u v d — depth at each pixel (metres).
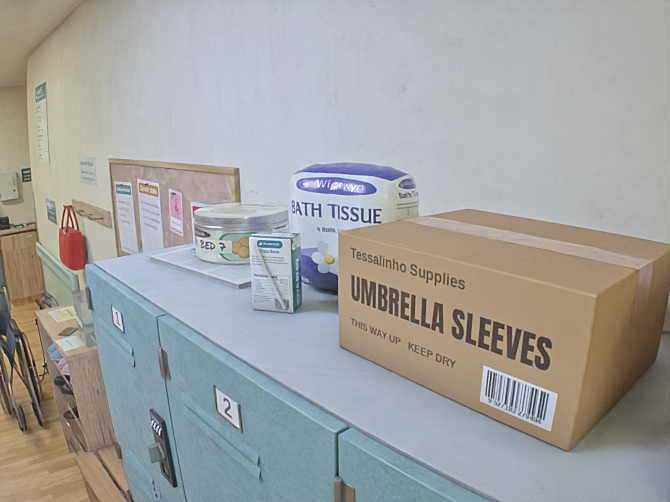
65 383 2.701
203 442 0.672
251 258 0.714
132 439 0.968
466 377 0.461
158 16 1.562
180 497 0.813
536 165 0.723
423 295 0.488
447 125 0.829
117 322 0.870
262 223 0.936
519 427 0.420
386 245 0.517
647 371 0.504
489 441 0.411
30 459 2.748
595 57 0.619
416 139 0.883
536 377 0.400
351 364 0.563
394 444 0.415
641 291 0.424
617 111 0.613
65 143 2.699
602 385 0.400
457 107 0.807
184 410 0.695
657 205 0.595
